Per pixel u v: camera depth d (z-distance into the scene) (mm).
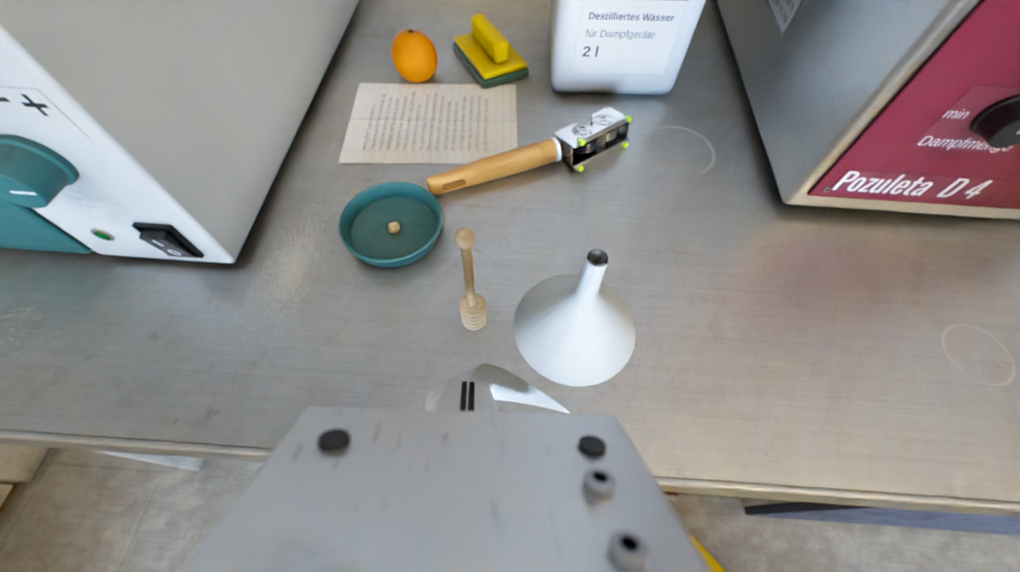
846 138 314
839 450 288
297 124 415
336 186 395
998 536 1067
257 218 374
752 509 951
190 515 1043
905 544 1053
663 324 333
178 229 300
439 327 326
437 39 517
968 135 302
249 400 295
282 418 289
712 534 1052
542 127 443
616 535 64
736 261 364
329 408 97
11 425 282
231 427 285
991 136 280
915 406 305
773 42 411
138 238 314
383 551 61
